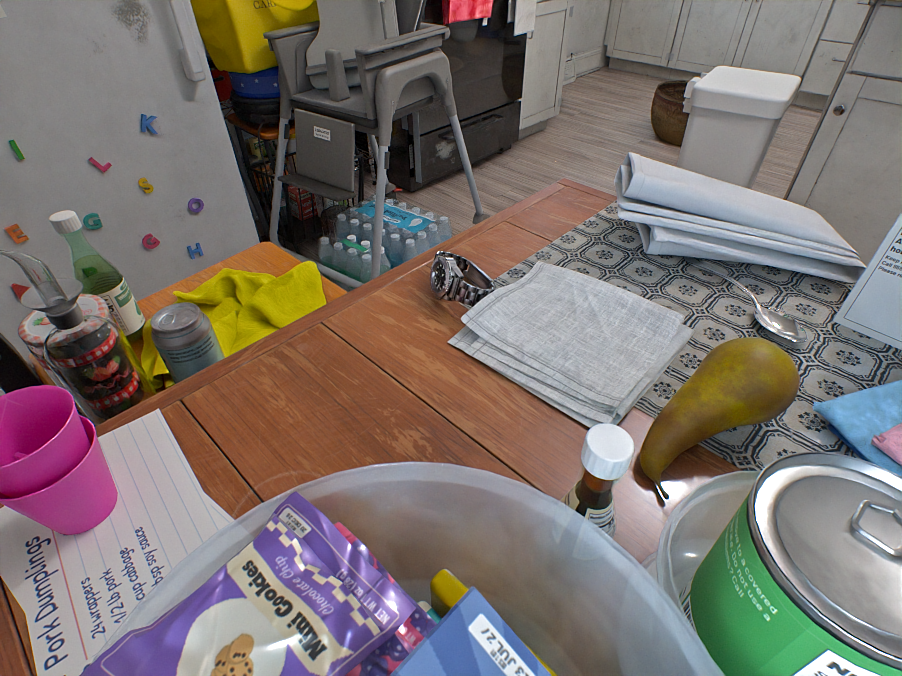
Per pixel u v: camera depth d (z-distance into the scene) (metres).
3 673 0.257
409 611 0.200
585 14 3.743
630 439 0.247
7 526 0.317
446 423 0.376
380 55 1.353
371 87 1.384
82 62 1.199
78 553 0.303
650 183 0.503
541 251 0.555
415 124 1.698
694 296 0.490
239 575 0.197
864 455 0.337
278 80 1.586
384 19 1.437
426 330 0.457
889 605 0.164
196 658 0.180
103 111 1.272
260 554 0.203
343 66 1.480
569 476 0.341
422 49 1.476
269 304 0.764
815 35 3.120
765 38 3.305
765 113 1.686
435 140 2.319
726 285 0.503
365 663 0.198
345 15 1.488
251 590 0.194
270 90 1.657
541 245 0.566
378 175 1.483
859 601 0.165
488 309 0.453
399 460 0.352
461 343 0.439
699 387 0.341
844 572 0.172
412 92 1.526
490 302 0.457
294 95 1.574
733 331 0.451
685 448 0.336
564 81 3.813
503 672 0.158
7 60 1.107
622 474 0.248
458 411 0.385
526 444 0.361
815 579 0.170
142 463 0.350
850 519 0.186
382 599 0.202
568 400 0.385
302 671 0.179
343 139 1.493
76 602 0.282
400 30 1.514
